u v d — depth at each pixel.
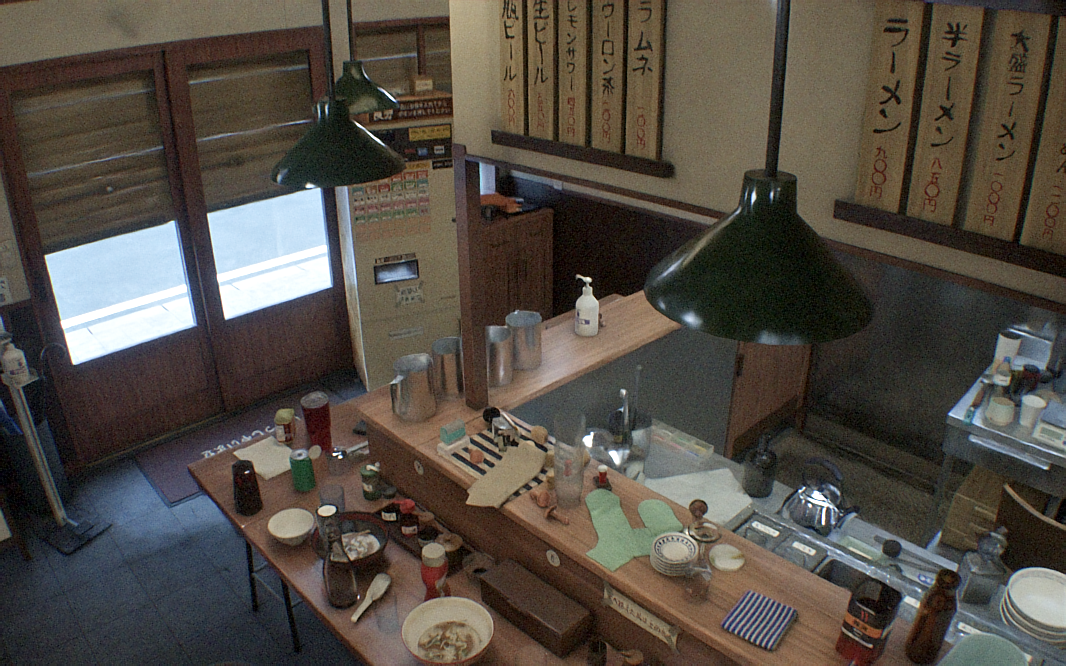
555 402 2.470
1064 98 0.912
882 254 1.202
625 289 4.684
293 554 1.990
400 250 4.076
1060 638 1.498
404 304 4.208
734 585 1.556
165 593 2.924
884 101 1.106
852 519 2.111
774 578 1.569
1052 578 1.639
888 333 3.504
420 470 2.105
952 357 3.295
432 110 3.895
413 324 4.299
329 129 1.380
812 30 1.171
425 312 4.300
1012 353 2.774
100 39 3.148
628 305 2.918
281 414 2.495
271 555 1.984
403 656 1.676
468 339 2.138
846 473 3.642
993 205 1.032
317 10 3.842
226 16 3.522
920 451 3.546
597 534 1.723
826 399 3.869
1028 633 1.529
